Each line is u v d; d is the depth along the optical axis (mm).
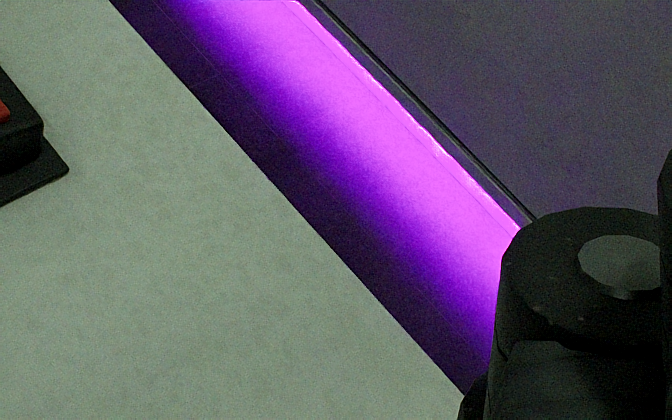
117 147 481
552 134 1429
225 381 431
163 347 432
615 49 1303
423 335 1507
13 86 454
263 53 1728
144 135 488
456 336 1519
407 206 1626
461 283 1571
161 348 432
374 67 1614
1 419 399
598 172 1398
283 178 1600
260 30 1755
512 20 1401
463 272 1583
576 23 1330
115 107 493
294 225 480
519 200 1519
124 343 429
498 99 1473
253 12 1774
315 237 479
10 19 507
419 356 458
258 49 1730
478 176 1549
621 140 1351
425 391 449
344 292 467
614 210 72
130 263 450
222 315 447
